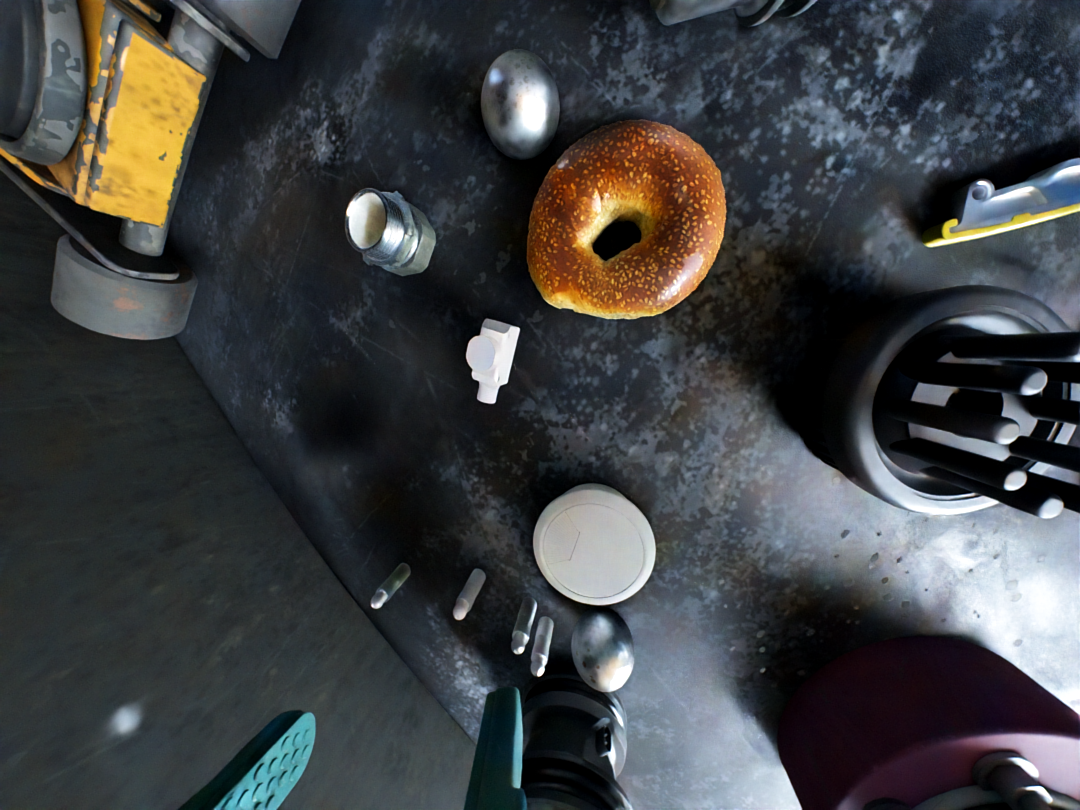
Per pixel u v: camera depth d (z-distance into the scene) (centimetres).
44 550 12.7
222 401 23.8
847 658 15.3
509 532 19.2
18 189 19.8
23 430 14.2
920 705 12.2
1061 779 10.1
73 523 13.9
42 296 17.8
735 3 10.4
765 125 12.9
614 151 12.0
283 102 18.1
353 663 20.6
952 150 11.4
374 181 17.6
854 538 14.7
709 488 16.1
